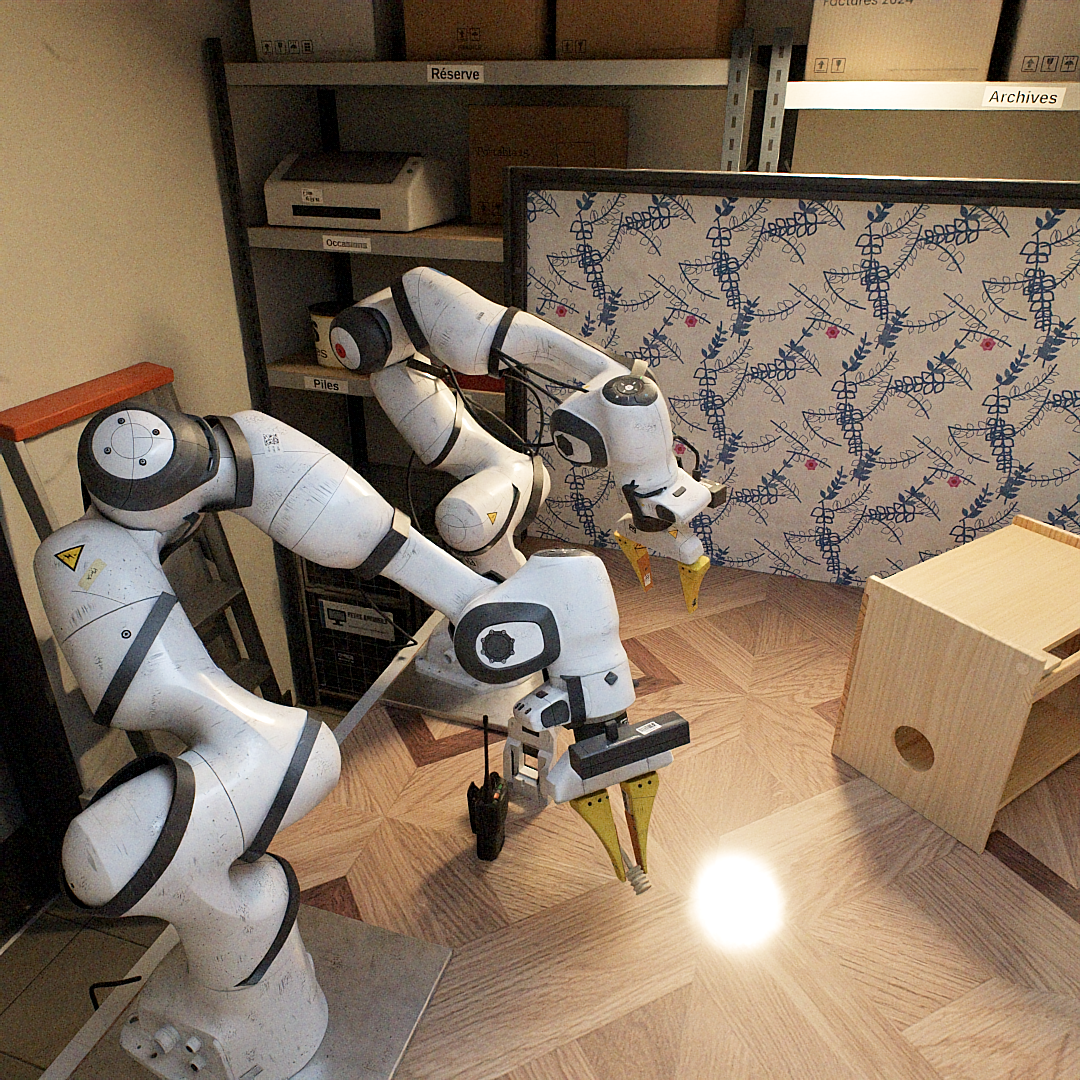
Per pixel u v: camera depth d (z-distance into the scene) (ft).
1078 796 4.279
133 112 5.981
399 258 8.384
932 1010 3.252
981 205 4.793
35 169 5.326
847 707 4.380
